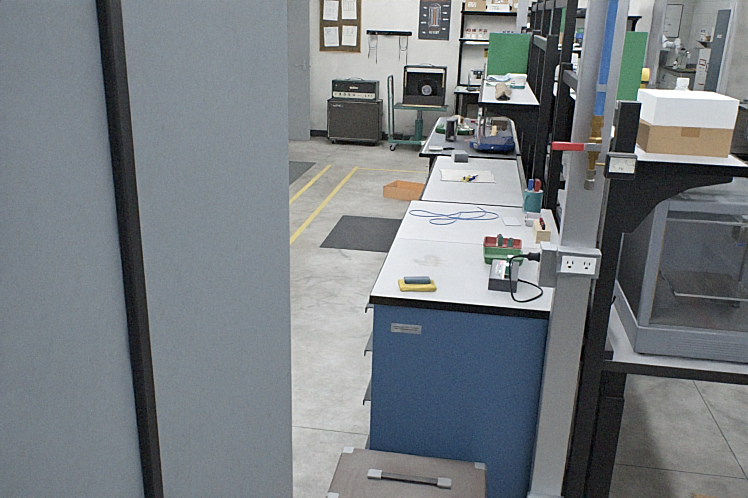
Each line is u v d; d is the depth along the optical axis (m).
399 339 2.041
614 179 1.800
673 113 1.837
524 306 1.960
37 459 0.181
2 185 0.159
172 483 0.268
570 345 1.894
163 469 0.259
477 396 2.061
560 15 3.873
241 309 0.334
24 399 0.173
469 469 2.018
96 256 0.201
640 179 1.808
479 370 2.033
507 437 2.089
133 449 0.234
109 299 0.211
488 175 4.193
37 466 0.181
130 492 0.234
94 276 0.201
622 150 1.773
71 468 0.197
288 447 0.448
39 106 0.170
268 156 0.358
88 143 0.193
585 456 2.071
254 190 0.339
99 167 0.199
